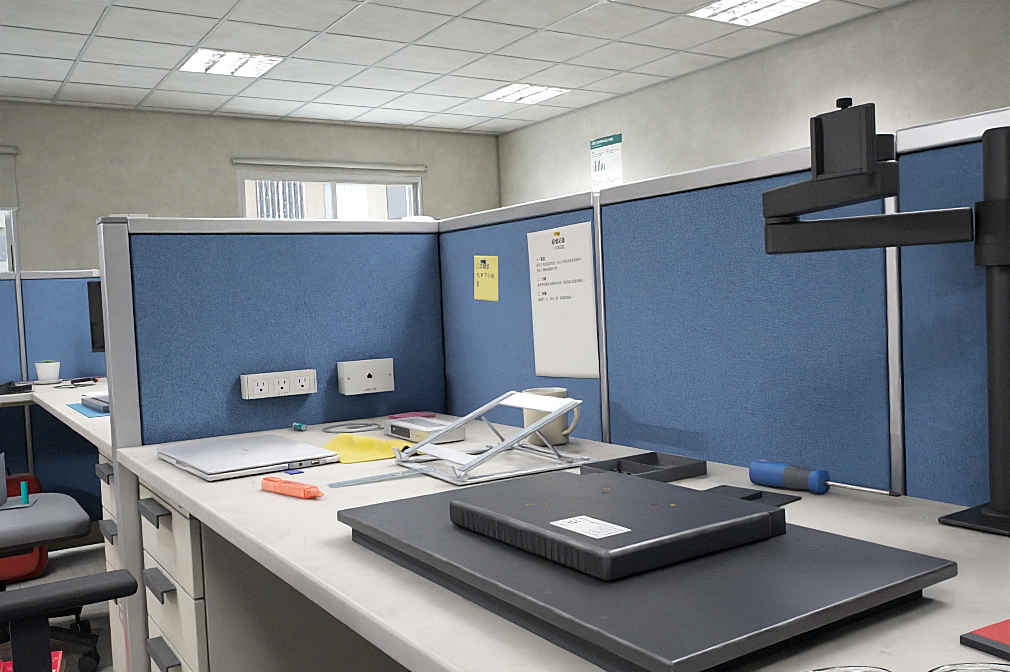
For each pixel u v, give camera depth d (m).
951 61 5.113
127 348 1.783
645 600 0.676
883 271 1.177
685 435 1.504
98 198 7.085
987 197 0.933
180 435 1.843
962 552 0.863
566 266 1.747
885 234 0.976
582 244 1.702
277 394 1.918
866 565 0.735
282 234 1.959
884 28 5.449
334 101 7.259
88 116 7.037
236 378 1.904
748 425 1.387
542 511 0.861
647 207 1.547
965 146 1.074
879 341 1.187
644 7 5.201
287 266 1.961
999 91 4.899
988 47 4.933
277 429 1.946
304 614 1.552
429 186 8.698
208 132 7.543
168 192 7.374
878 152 0.835
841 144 0.825
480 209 9.018
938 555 0.858
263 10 4.953
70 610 2.762
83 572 3.499
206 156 7.537
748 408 1.385
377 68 6.294
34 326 3.696
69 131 6.965
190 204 7.471
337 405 2.030
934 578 0.716
